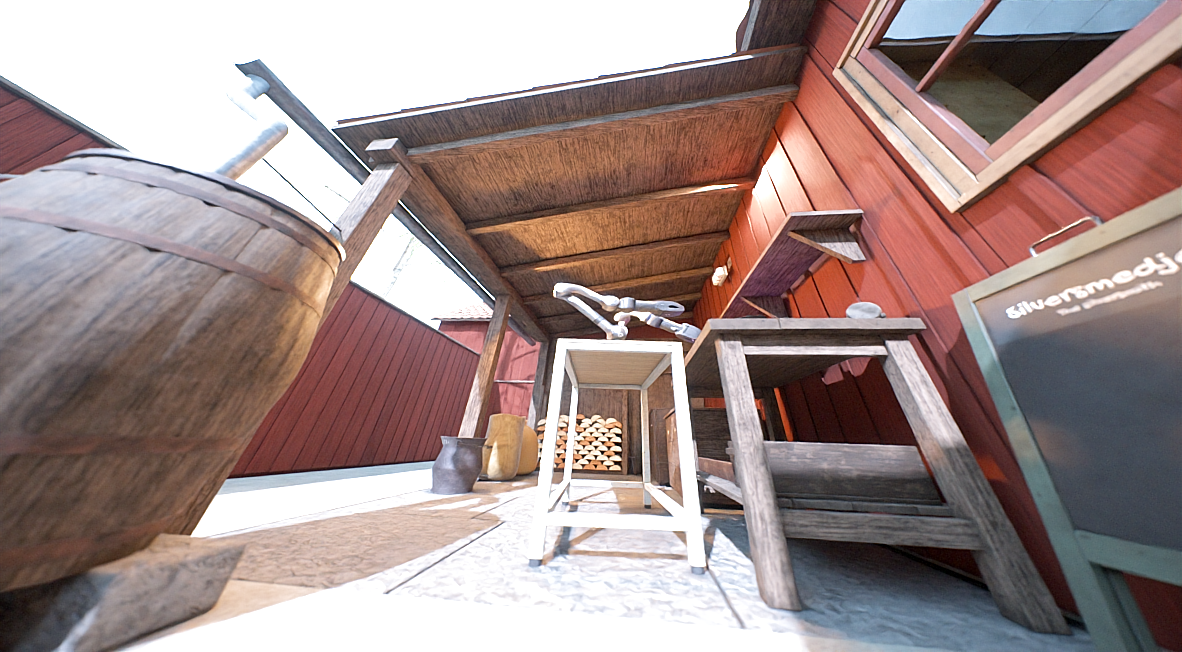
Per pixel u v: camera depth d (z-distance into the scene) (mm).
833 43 1294
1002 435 718
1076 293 548
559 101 1530
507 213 2164
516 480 2414
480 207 2078
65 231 474
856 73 1156
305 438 2417
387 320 3229
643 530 1145
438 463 1808
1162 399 437
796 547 1013
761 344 938
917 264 926
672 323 1595
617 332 1261
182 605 504
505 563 795
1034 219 656
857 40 1149
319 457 2514
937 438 748
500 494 1783
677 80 1521
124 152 585
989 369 661
